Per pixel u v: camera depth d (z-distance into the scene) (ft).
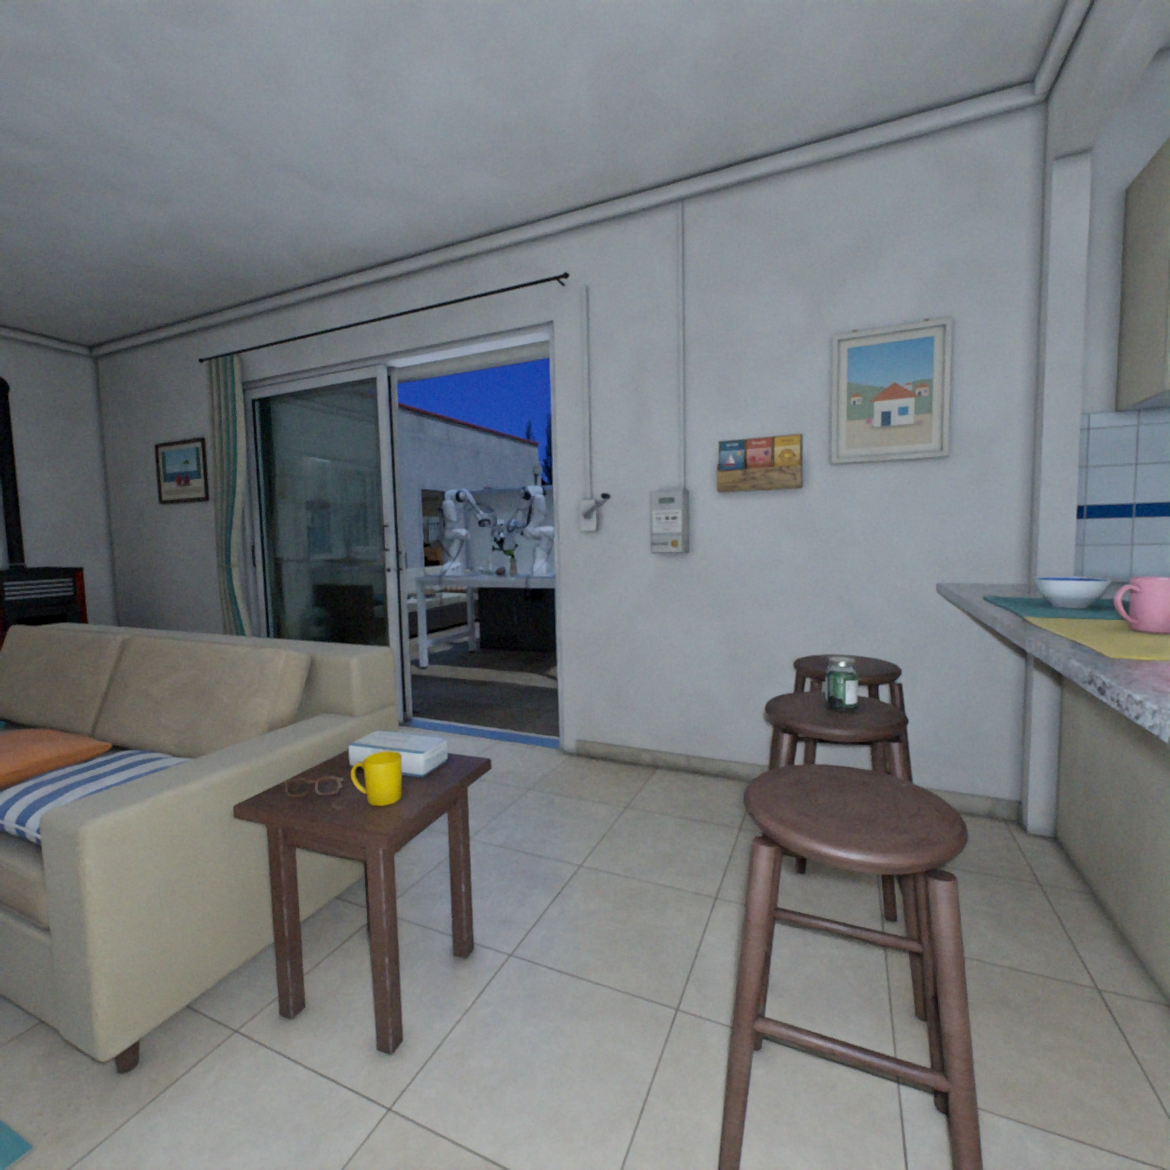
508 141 7.182
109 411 14.344
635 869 6.257
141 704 6.128
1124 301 6.239
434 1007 4.471
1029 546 6.848
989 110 6.571
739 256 7.937
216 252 9.742
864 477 7.515
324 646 6.217
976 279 6.856
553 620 18.302
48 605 12.765
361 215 8.737
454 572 15.889
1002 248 6.731
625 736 9.219
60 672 6.944
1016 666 6.994
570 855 6.562
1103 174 6.313
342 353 11.045
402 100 6.474
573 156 7.494
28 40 5.602
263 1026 4.331
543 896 5.823
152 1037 4.257
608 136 7.134
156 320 12.613
